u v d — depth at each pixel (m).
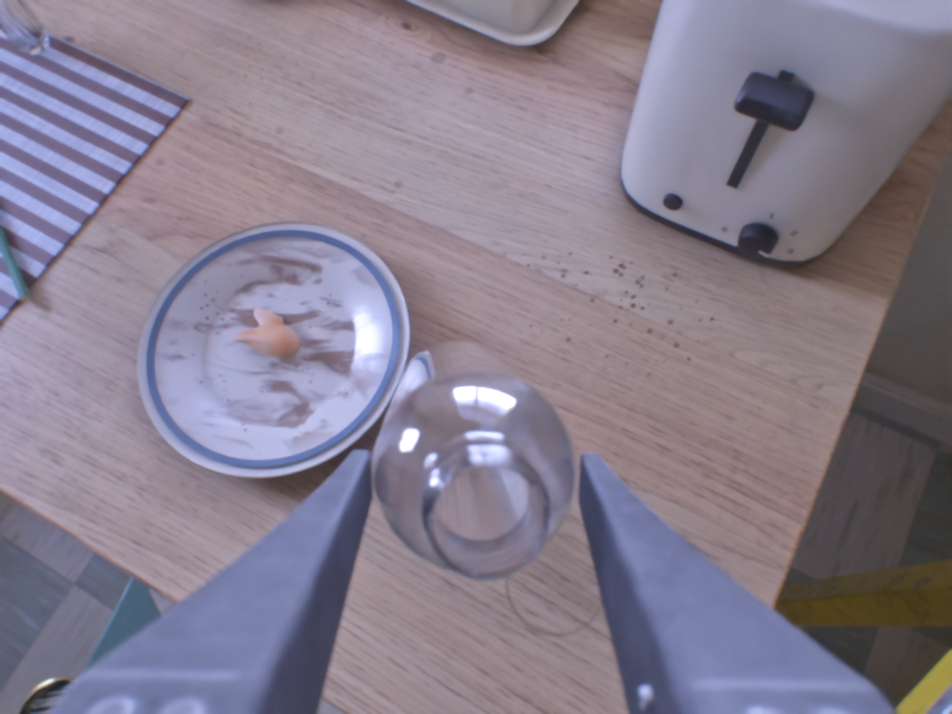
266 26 0.589
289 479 0.447
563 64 0.551
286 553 0.102
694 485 0.427
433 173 0.523
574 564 0.415
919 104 0.328
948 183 0.730
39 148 0.557
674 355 0.458
